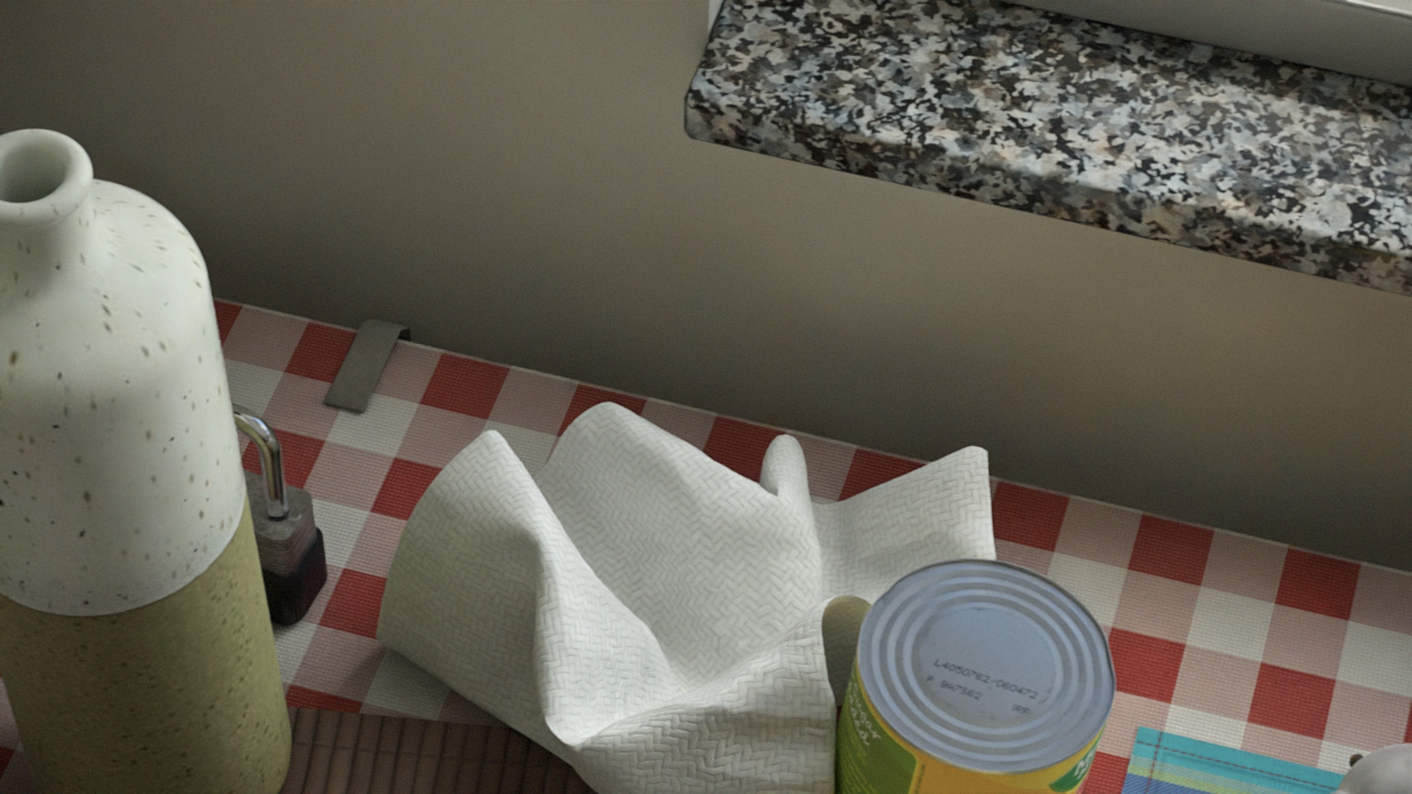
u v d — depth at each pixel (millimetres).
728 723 1026
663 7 1159
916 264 1216
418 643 1116
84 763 1031
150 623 982
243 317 1232
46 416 908
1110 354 1221
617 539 1147
